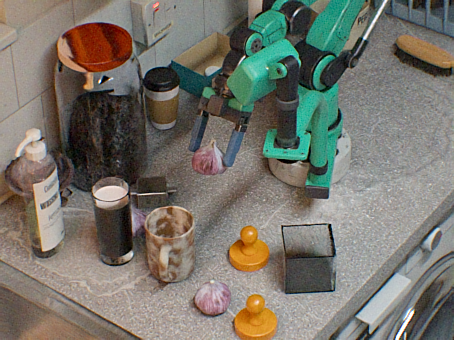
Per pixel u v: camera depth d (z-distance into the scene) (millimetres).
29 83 2278
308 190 2205
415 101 2527
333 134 2302
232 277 2172
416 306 2473
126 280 2172
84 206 2315
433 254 2516
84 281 2172
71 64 2195
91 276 2181
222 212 2295
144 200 2297
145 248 2230
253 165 2391
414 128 2464
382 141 2436
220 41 2631
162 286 2160
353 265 2188
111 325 2090
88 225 2277
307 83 2239
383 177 2358
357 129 2465
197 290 2151
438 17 2737
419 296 2484
